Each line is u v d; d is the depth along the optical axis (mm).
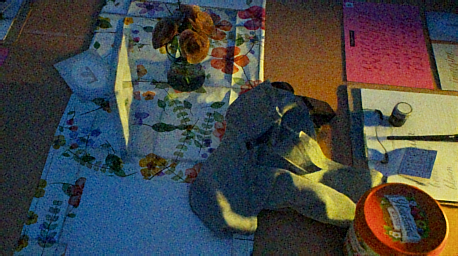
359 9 983
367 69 885
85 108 829
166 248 674
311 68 889
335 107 834
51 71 883
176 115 821
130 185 734
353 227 618
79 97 843
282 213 713
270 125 731
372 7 987
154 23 959
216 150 745
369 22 960
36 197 726
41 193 730
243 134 750
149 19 966
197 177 715
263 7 987
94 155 772
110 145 784
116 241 680
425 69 884
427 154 753
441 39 931
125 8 986
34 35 939
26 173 753
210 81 868
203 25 755
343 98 846
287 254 675
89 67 886
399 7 987
